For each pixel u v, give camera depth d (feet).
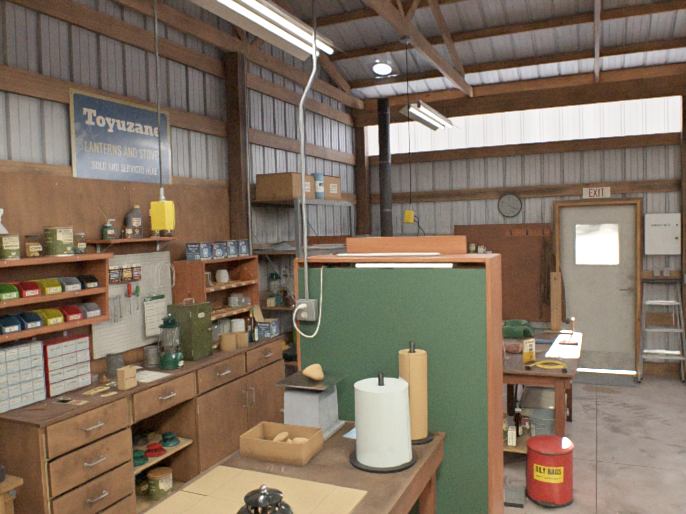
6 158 10.430
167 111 14.185
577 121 22.109
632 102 21.282
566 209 22.398
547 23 18.986
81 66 11.919
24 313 10.354
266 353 15.205
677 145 20.766
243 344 14.498
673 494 12.091
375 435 7.263
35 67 10.909
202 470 12.676
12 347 9.753
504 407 18.365
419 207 24.904
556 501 11.756
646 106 21.100
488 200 23.689
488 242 23.601
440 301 8.661
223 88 16.559
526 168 22.996
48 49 11.177
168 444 12.215
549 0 18.179
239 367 14.050
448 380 8.686
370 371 9.199
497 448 8.932
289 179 16.675
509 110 22.442
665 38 19.278
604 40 19.769
